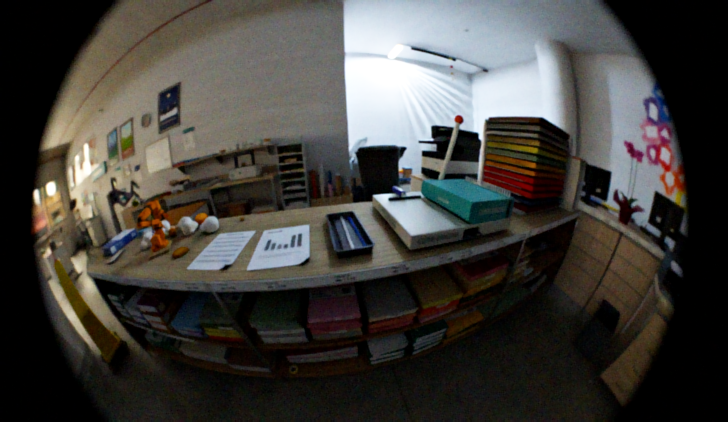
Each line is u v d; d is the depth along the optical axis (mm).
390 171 2559
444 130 1445
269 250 620
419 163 5918
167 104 1880
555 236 1160
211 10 1081
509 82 3529
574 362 448
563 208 895
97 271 278
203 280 442
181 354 694
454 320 973
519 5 872
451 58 3749
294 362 872
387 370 915
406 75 4709
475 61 3786
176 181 2323
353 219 849
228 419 465
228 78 2124
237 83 2213
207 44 1663
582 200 945
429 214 719
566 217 755
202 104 2165
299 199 3154
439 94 5100
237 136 2583
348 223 815
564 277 1029
